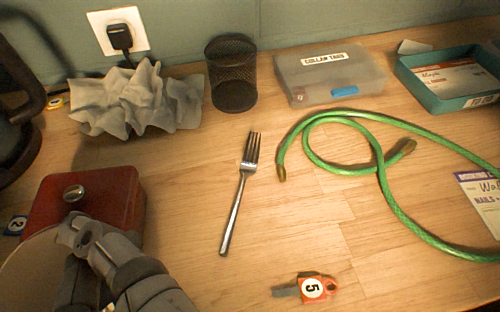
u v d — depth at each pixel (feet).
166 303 0.339
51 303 0.712
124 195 1.126
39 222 1.067
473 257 1.128
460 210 1.279
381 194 1.340
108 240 0.433
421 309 1.049
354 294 1.086
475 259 1.127
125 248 0.421
